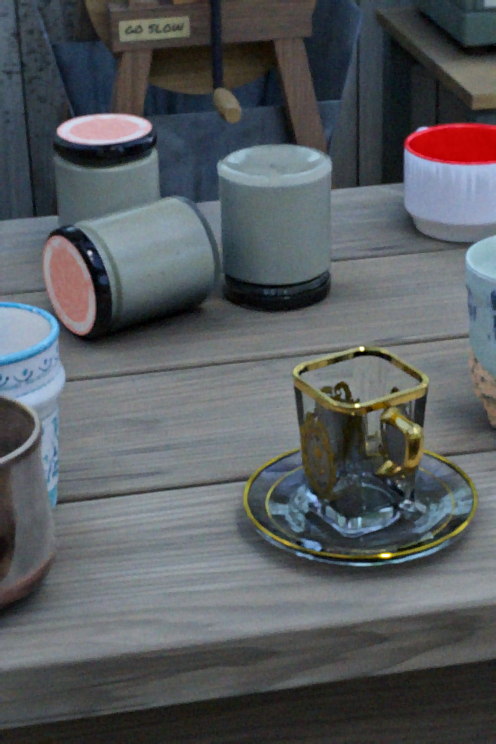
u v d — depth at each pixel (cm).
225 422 96.0
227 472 90.7
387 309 109.7
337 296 111.9
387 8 272.8
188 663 77.0
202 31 214.0
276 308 109.6
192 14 212.8
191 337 106.6
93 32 257.9
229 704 83.9
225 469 91.0
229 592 80.1
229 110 205.6
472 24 241.1
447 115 287.9
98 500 88.4
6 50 268.5
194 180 228.1
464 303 110.2
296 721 85.2
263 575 81.4
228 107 205.8
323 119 226.9
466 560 82.1
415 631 78.7
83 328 105.6
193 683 77.5
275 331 107.1
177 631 77.3
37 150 276.5
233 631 77.2
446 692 86.2
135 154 114.0
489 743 88.3
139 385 100.6
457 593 79.5
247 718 84.5
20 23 267.1
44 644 76.7
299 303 109.7
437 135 124.1
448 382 99.8
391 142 278.3
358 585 80.4
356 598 79.4
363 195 129.4
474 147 124.8
